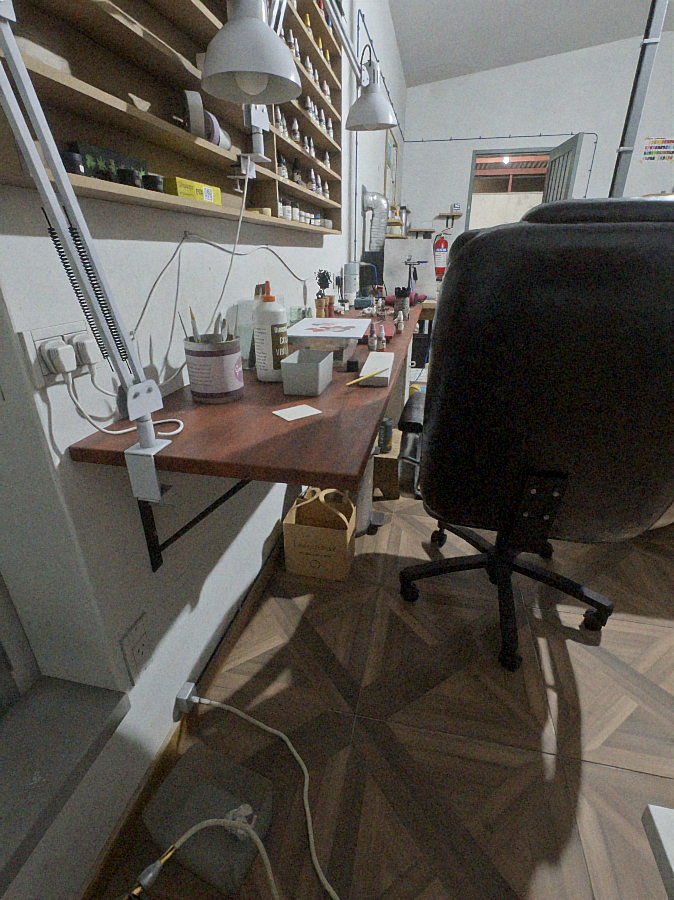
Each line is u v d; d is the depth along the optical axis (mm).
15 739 724
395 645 1288
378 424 735
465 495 1018
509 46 3920
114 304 532
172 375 877
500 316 710
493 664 1228
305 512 1646
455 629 1343
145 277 771
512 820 891
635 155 4408
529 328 709
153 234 782
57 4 522
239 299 1144
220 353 775
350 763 990
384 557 1660
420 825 883
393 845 853
